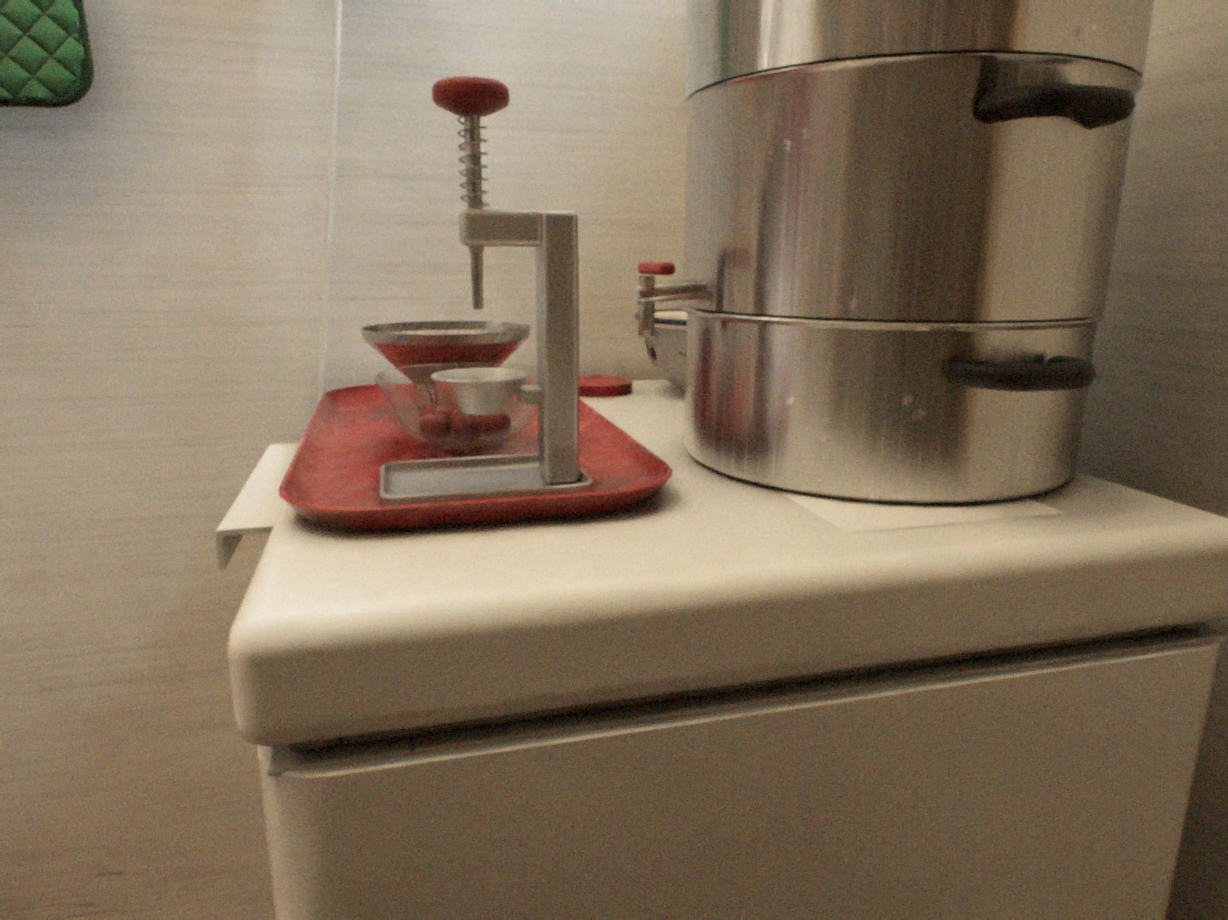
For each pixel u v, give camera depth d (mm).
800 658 365
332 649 310
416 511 393
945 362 424
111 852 920
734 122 449
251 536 878
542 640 331
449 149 839
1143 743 433
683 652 349
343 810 326
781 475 467
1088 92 365
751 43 429
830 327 434
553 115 857
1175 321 567
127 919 943
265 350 839
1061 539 400
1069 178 410
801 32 408
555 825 352
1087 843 440
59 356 793
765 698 374
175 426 834
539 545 384
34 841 895
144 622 871
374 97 810
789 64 415
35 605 840
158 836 929
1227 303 531
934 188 402
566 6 836
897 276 414
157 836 929
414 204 843
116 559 849
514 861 351
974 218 404
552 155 866
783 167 429
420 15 804
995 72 388
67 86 705
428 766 331
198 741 915
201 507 858
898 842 405
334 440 582
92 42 742
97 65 747
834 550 380
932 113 394
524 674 332
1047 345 435
